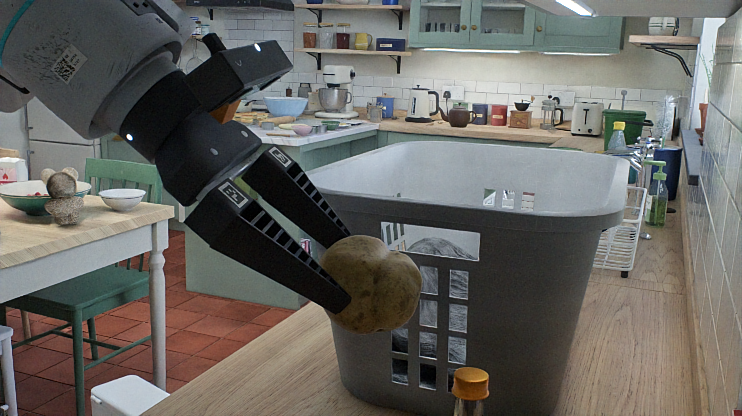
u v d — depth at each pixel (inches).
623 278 57.03
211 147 18.91
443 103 196.68
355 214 31.72
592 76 181.47
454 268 30.91
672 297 52.78
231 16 216.39
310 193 22.72
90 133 20.13
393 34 198.97
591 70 181.30
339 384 36.95
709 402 31.24
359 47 195.86
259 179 21.80
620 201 31.62
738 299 25.66
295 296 149.64
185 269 175.41
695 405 34.65
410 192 50.07
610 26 165.71
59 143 215.50
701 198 53.01
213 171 18.08
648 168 79.81
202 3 198.08
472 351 31.93
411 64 198.57
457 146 51.36
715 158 44.05
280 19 210.52
